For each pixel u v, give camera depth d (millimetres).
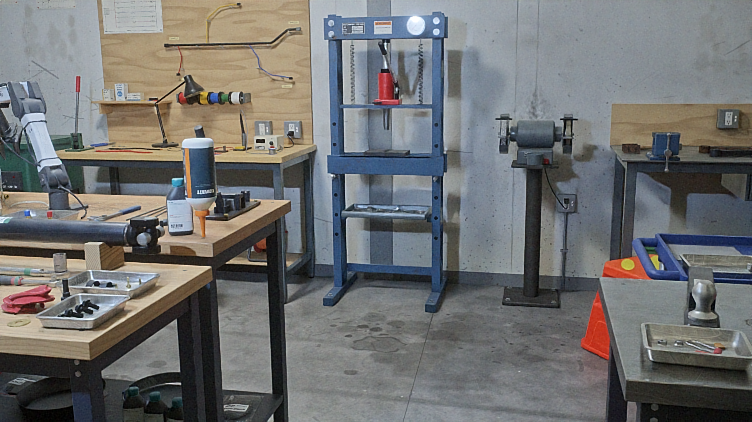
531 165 3950
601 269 4387
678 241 2190
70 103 4961
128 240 1858
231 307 4200
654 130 4153
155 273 1775
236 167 4144
